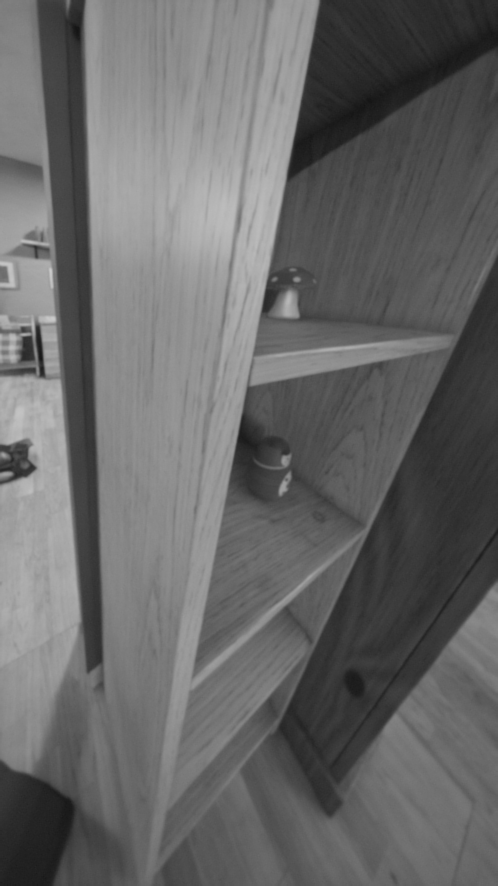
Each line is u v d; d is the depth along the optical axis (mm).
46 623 733
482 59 226
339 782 468
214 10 82
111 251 212
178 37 101
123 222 179
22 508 1108
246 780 511
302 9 70
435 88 253
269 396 478
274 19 67
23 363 2778
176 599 157
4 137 2045
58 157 262
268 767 527
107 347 257
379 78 269
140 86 135
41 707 586
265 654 424
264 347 131
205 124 91
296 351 126
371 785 513
